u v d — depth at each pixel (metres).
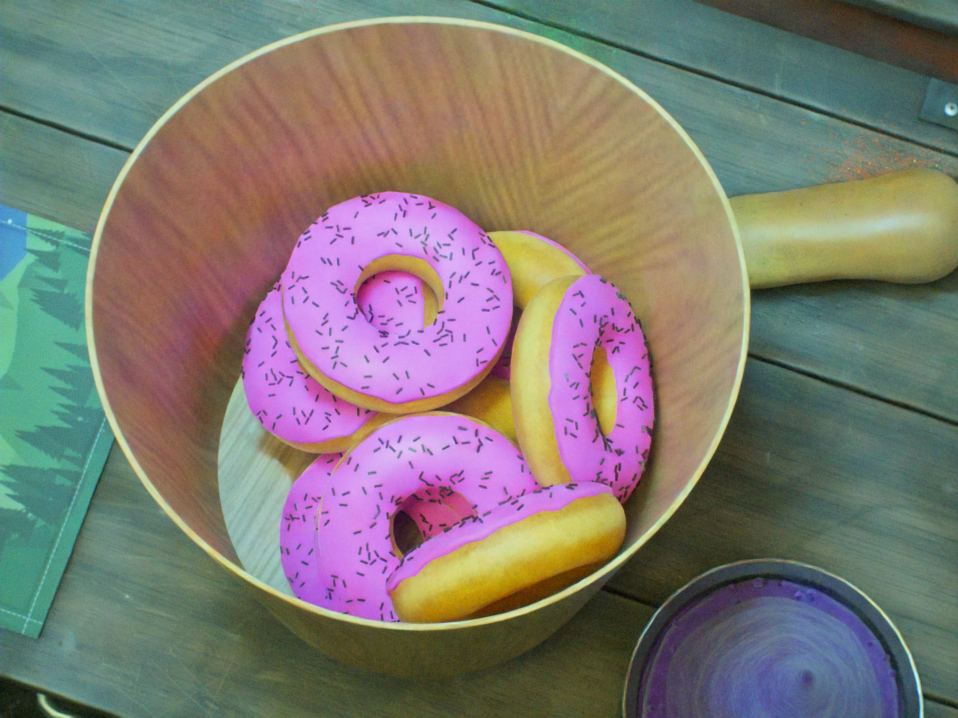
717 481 1.241
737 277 0.950
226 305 1.153
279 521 1.215
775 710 1.105
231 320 1.172
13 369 1.245
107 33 1.295
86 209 1.271
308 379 1.145
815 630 1.164
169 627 1.217
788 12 1.278
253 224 1.113
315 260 1.096
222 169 1.039
